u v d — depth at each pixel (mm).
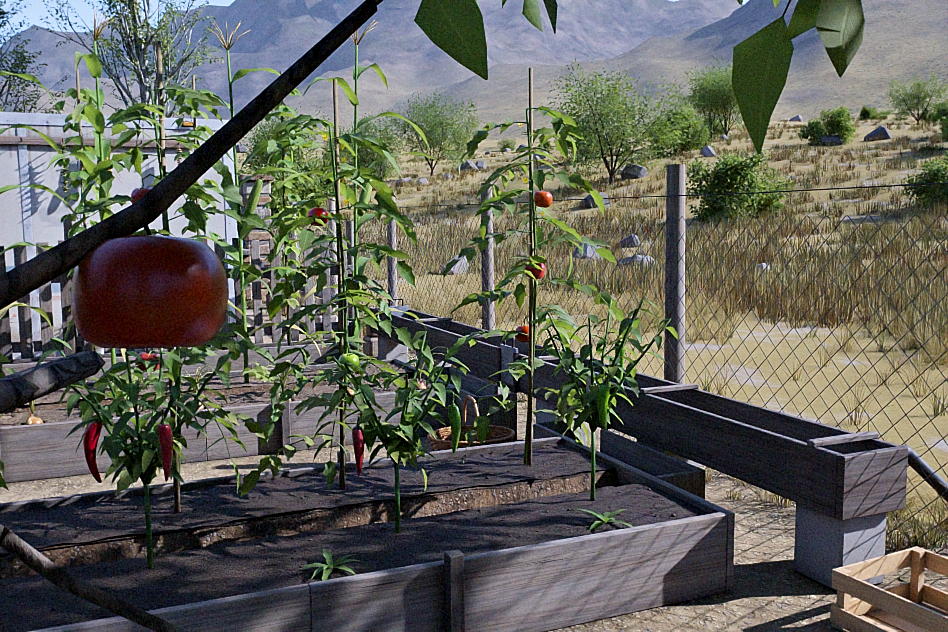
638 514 2580
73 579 529
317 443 4193
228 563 2244
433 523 2531
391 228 7566
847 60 545
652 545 2433
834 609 2324
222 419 2502
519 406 4950
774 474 2707
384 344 6457
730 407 3222
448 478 2958
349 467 3082
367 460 3117
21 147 6863
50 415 3946
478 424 2862
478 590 2230
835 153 37908
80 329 393
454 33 512
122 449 2097
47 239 7004
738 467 2860
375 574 2123
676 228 3798
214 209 2554
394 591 2138
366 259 5097
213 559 2269
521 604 2285
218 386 4635
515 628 2285
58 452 3745
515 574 2268
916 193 23474
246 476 2685
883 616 2380
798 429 2913
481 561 2225
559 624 2338
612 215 28488
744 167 25185
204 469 3863
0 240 6875
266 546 2358
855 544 2541
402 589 2146
